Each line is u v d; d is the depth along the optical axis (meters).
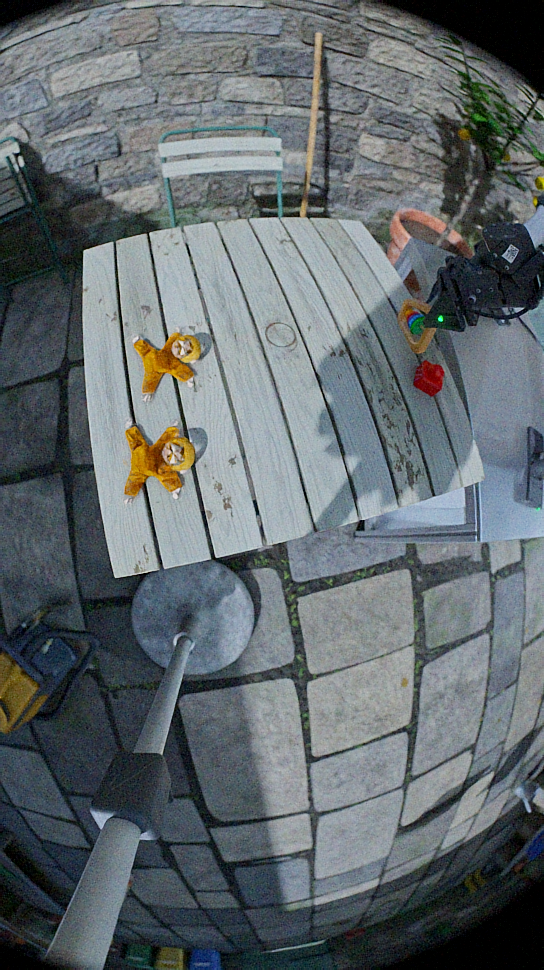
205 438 0.480
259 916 0.690
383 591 1.140
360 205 1.180
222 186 1.078
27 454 1.207
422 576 1.150
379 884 0.736
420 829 0.871
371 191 1.069
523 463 0.516
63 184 0.862
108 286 0.527
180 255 0.541
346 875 0.806
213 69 0.405
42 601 1.116
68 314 1.318
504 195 0.754
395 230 1.003
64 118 0.508
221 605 1.065
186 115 0.648
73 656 0.980
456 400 0.501
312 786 0.990
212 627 1.048
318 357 0.505
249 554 1.161
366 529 1.058
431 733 1.021
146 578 1.090
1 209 0.801
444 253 0.613
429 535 0.687
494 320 0.578
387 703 1.059
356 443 0.483
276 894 0.780
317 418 0.488
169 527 0.460
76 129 0.591
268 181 1.057
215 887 0.810
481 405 0.533
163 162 0.648
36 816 0.890
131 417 0.489
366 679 1.081
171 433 0.471
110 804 0.189
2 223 0.930
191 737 1.039
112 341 0.506
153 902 0.735
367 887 0.738
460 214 0.759
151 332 0.509
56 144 0.632
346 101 0.521
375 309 0.528
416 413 0.494
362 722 1.046
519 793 0.780
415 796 0.943
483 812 0.834
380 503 0.469
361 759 1.011
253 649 1.104
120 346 0.505
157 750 0.318
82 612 1.115
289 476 0.473
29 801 0.913
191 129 0.557
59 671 0.879
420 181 0.915
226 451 0.478
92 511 1.175
